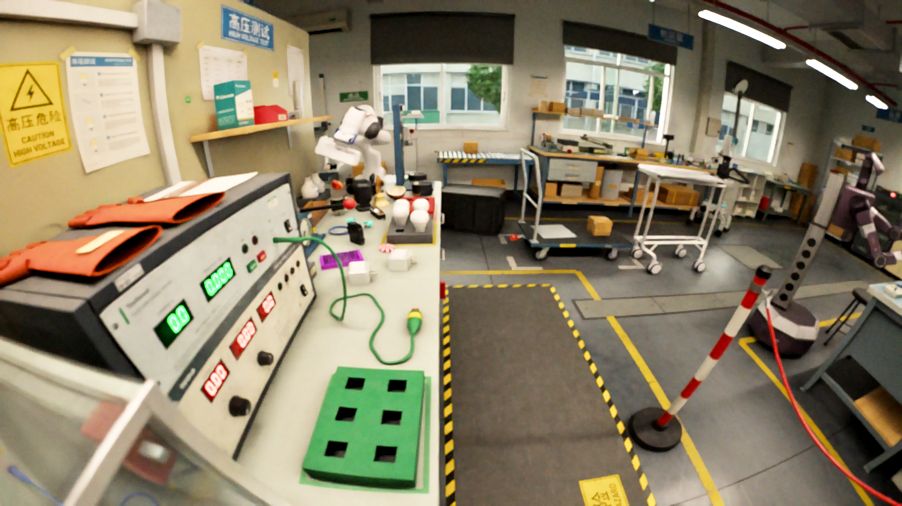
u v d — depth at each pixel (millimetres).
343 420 459
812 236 1251
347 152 1363
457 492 956
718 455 954
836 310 1766
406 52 3303
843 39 976
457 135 3882
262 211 522
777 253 2868
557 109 3469
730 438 1016
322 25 2887
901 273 2070
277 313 575
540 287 2258
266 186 535
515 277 2395
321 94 3461
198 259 354
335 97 3575
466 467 1057
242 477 192
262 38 1005
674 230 3391
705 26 2866
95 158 438
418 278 893
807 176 3857
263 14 951
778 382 1246
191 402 307
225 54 812
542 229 2774
